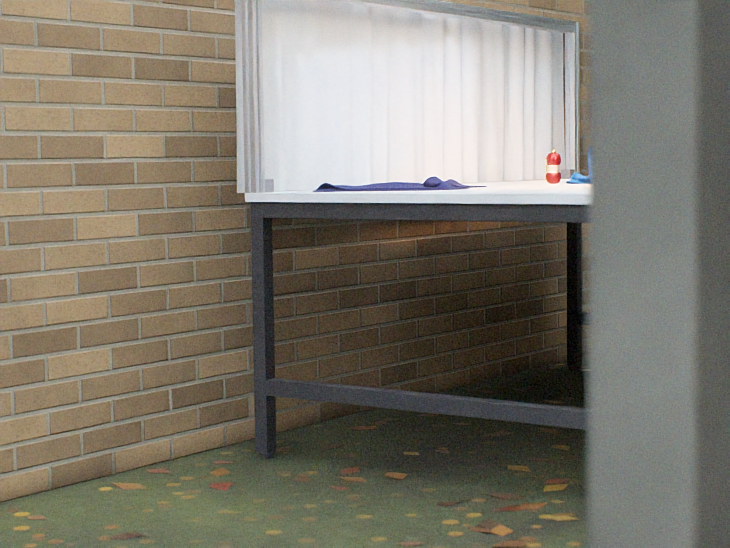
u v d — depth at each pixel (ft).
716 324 3.597
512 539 9.831
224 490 11.414
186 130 12.612
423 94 14.896
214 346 13.009
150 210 12.294
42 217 11.337
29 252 11.244
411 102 14.648
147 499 11.145
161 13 12.311
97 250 11.820
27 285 11.240
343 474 11.933
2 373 11.073
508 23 15.915
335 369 14.470
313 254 14.116
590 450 3.697
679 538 3.563
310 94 13.222
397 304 15.301
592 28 3.605
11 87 11.040
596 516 3.700
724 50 3.575
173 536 10.036
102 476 11.957
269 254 12.474
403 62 14.551
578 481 11.548
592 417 3.686
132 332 12.175
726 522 3.699
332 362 14.426
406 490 11.326
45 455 11.451
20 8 11.081
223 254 13.060
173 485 11.614
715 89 3.539
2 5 10.940
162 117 12.368
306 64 13.174
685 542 3.554
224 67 12.978
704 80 3.483
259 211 12.391
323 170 13.505
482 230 16.621
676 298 3.522
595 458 3.690
